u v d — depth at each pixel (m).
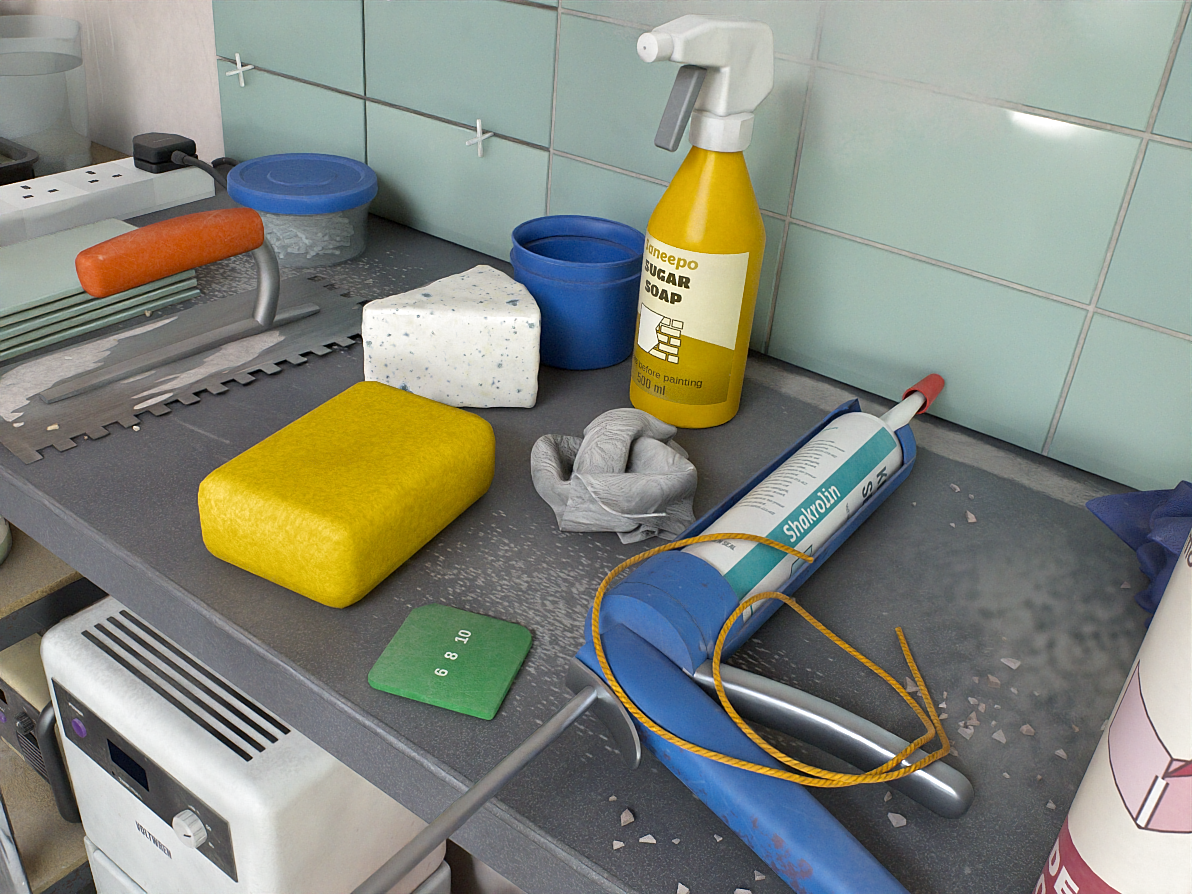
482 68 0.846
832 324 0.749
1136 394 0.645
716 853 0.416
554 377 0.744
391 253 0.915
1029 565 0.595
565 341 0.740
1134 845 0.302
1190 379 0.623
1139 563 0.604
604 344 0.746
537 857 0.424
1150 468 0.656
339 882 1.043
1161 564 0.571
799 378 0.769
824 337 0.756
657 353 0.676
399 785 0.467
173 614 0.537
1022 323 0.670
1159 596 0.551
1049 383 0.675
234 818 0.921
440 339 0.666
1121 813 0.303
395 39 0.888
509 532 0.586
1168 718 0.284
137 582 0.549
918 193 0.679
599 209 0.830
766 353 0.800
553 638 0.516
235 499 0.515
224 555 0.532
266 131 1.028
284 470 0.530
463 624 0.512
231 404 0.681
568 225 0.787
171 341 0.742
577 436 0.678
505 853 0.437
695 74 0.590
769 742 0.468
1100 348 0.648
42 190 0.902
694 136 0.627
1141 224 0.608
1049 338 0.663
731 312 0.657
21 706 1.315
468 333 0.667
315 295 0.818
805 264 0.744
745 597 0.487
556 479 0.587
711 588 0.471
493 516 0.598
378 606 0.526
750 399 0.737
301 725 0.500
